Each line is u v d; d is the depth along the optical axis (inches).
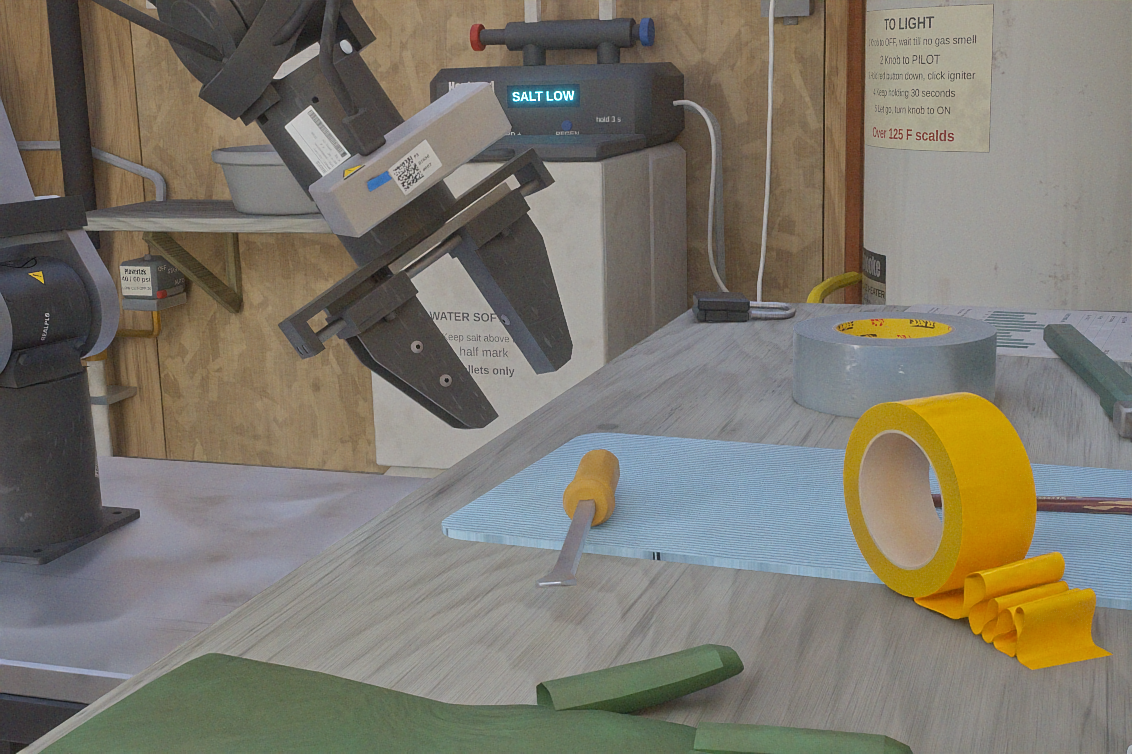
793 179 93.66
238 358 108.88
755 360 46.66
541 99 86.45
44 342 31.79
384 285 27.90
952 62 69.87
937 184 71.56
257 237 106.38
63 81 104.24
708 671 21.74
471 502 32.03
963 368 38.68
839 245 93.59
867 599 26.23
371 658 24.25
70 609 28.71
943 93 70.47
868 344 38.69
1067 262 69.20
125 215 96.99
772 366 45.71
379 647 24.70
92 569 30.97
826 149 92.65
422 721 21.05
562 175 77.66
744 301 53.11
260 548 32.01
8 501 31.83
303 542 32.33
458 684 23.15
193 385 110.55
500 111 26.77
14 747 42.00
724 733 19.99
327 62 25.38
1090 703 21.87
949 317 42.19
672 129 89.72
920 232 72.78
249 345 108.37
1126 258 69.06
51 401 31.79
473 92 26.48
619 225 80.40
